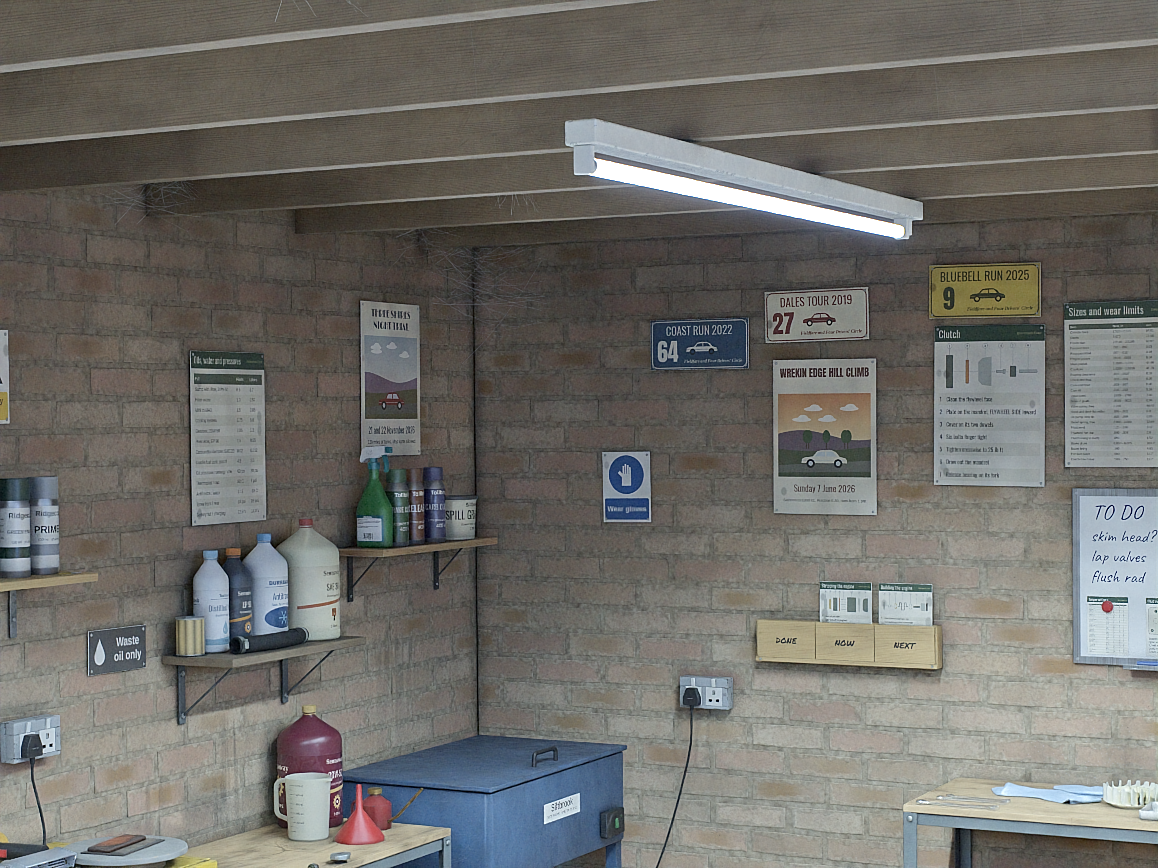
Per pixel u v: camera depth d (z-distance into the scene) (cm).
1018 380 560.2
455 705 627.0
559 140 384.2
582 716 622.0
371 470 571.6
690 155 371.2
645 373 611.0
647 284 610.1
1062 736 557.1
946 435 569.4
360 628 583.0
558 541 624.7
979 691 567.1
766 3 300.8
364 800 537.3
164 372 509.2
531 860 559.3
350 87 333.1
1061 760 557.1
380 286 592.5
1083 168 461.3
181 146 423.2
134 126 352.8
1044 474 557.6
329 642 533.6
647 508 610.5
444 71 325.2
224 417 528.7
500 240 597.0
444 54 325.2
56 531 457.5
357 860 500.5
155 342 506.4
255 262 541.4
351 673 578.8
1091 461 551.7
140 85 352.1
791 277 589.8
